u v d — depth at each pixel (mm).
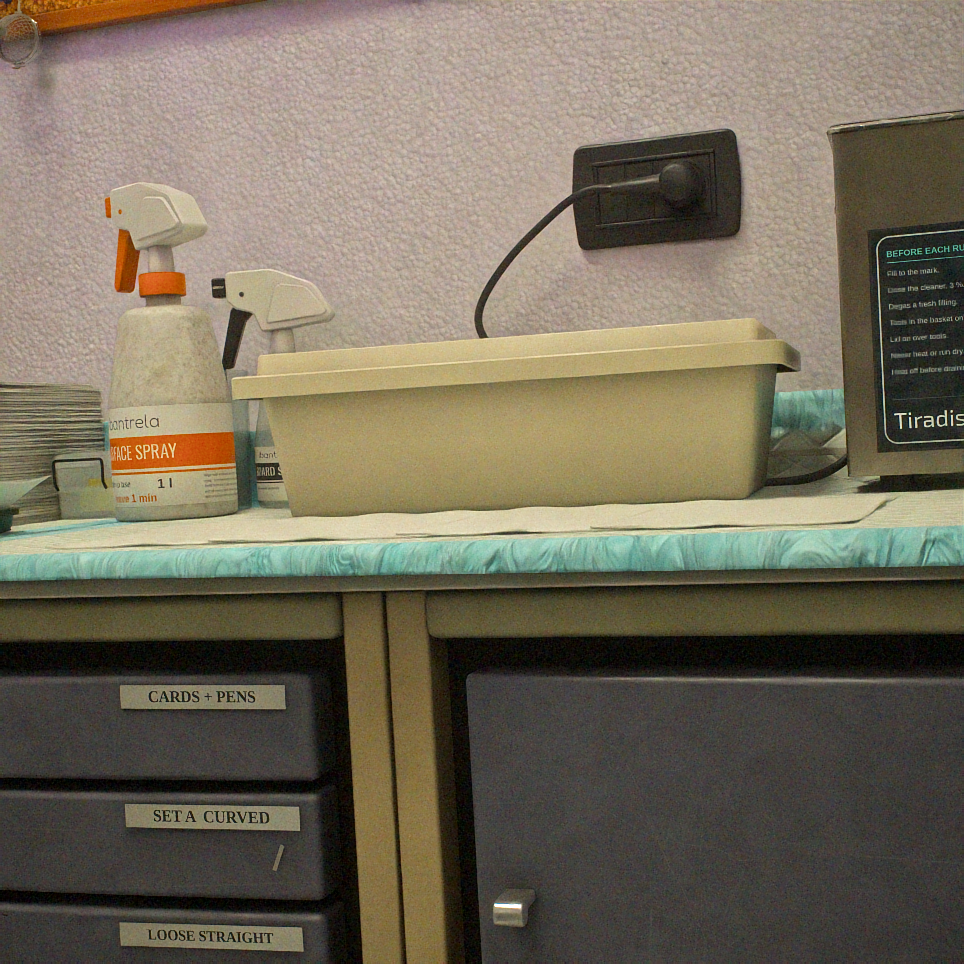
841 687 654
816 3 1161
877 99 1149
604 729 694
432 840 734
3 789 807
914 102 1140
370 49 1285
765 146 1179
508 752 714
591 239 1220
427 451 1011
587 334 972
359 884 749
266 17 1316
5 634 804
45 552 823
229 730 761
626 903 695
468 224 1263
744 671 683
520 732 711
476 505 1009
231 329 1250
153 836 776
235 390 1024
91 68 1376
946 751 641
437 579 713
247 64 1324
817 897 662
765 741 667
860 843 655
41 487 1247
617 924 697
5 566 787
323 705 762
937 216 930
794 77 1169
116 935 785
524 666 734
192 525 997
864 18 1150
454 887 749
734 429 956
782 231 1177
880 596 652
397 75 1278
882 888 652
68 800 790
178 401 1128
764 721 667
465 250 1265
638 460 975
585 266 1231
